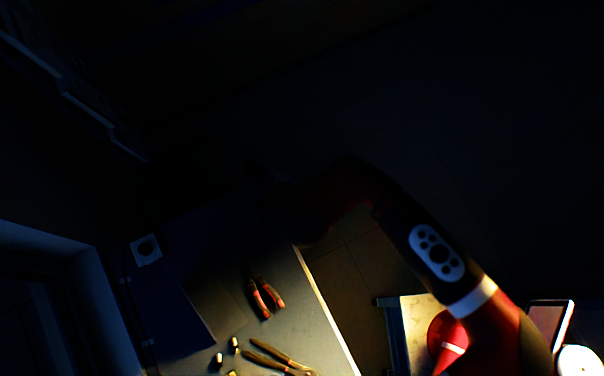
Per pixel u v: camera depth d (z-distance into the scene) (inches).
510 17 88.61
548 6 89.42
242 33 65.78
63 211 46.92
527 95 84.00
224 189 77.37
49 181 47.03
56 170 50.38
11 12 30.48
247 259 51.57
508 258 75.63
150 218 76.60
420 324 54.82
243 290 50.62
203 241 52.05
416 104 83.14
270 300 50.37
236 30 64.45
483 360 26.37
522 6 89.34
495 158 80.49
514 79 84.88
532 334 26.20
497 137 81.60
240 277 51.01
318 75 84.46
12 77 50.73
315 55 84.30
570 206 78.26
